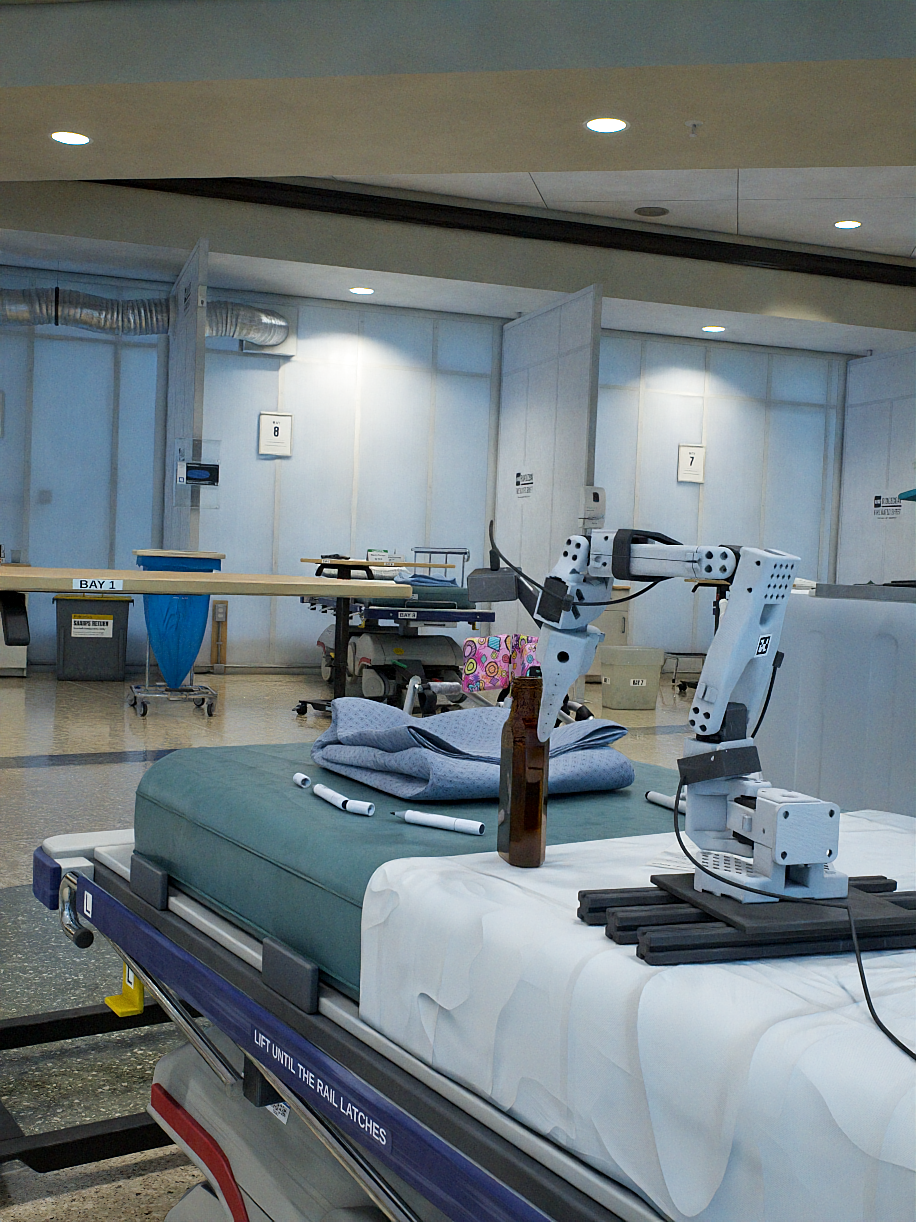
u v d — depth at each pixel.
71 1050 2.367
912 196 8.340
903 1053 0.707
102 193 8.080
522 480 9.661
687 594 10.789
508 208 8.914
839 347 10.837
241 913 1.311
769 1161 0.707
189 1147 1.446
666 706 8.634
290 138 5.954
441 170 6.350
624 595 10.079
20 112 5.748
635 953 0.867
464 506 10.134
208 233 8.297
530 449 9.522
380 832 1.234
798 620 2.880
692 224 9.246
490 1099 0.930
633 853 1.178
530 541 9.474
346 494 9.830
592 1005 0.838
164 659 7.188
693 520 10.771
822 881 0.921
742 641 0.946
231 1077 1.172
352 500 9.845
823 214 8.846
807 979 0.834
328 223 8.538
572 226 9.014
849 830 1.325
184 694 7.109
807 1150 0.685
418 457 9.995
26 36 5.408
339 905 1.134
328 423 9.760
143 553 6.989
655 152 5.936
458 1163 0.845
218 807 1.387
